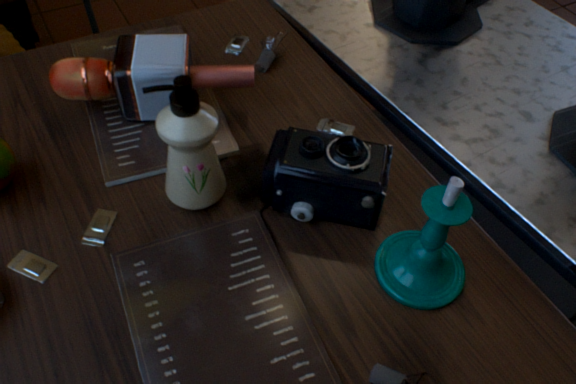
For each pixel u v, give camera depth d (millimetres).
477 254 632
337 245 631
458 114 864
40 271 585
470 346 557
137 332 541
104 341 542
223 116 753
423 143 849
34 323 551
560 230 721
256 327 551
